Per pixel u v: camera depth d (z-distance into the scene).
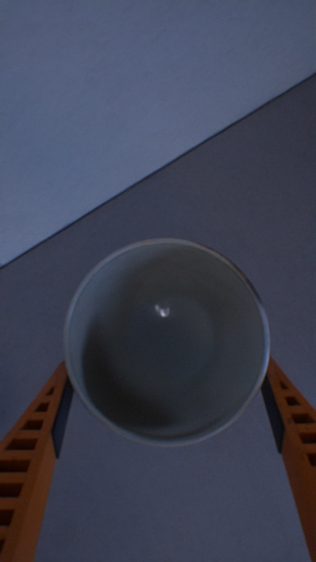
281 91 0.408
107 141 0.285
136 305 0.195
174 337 0.197
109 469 0.337
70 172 0.292
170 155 0.379
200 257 0.163
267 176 0.392
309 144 0.401
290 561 0.331
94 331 0.177
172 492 0.336
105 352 0.183
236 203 0.386
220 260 0.155
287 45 0.323
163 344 0.196
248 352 0.165
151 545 0.328
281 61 0.344
